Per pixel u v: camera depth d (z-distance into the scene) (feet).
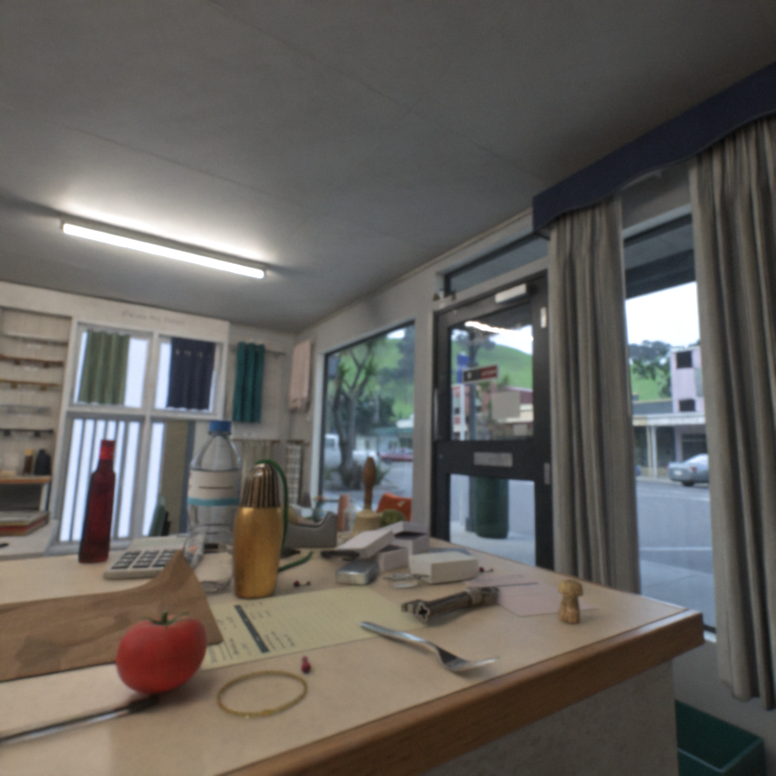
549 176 7.086
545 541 7.167
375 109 5.789
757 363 4.610
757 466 4.715
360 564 2.029
